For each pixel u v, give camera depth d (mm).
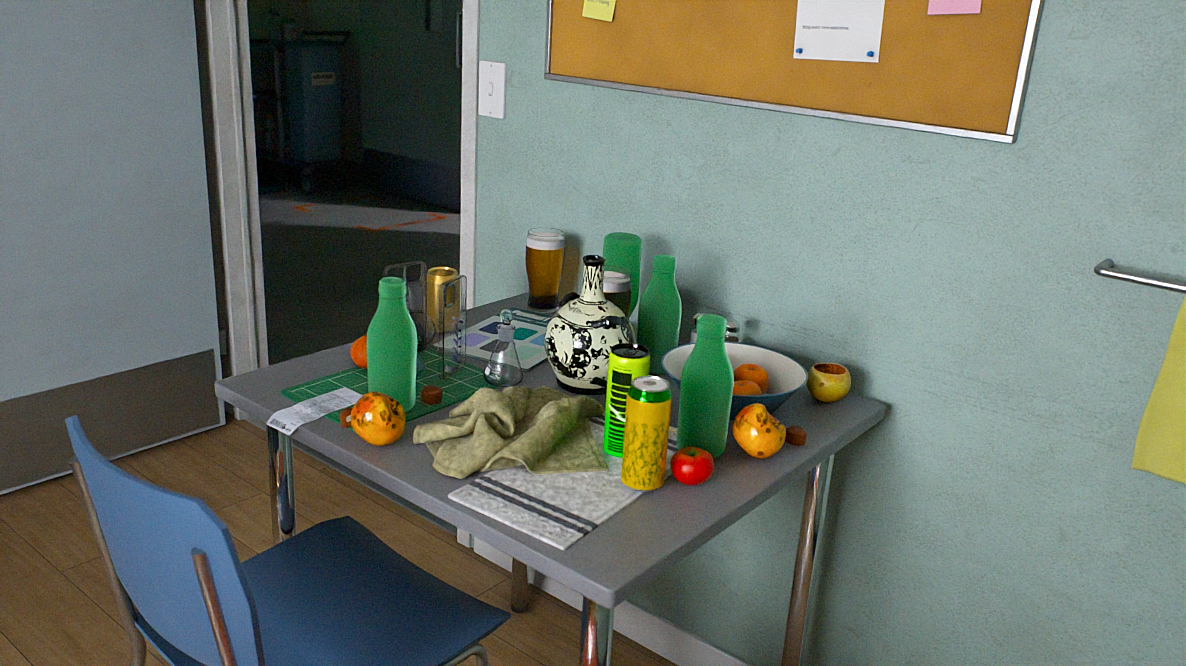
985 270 1499
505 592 2309
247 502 2629
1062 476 1494
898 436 1655
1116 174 1354
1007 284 1483
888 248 1591
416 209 6016
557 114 1979
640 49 1800
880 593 1747
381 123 6292
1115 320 1397
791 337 1746
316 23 6588
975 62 1429
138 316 2738
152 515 1098
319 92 6107
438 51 5808
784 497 1833
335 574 1563
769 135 1683
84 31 2438
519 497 1255
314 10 6570
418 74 5965
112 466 1117
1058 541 1521
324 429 1416
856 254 1630
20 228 2443
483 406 1350
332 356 1685
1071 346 1443
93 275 2612
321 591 1524
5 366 2501
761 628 1939
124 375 2750
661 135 1827
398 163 6272
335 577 1556
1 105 2340
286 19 6342
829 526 1784
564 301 1608
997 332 1509
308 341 3788
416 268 4810
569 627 2197
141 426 2830
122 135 2575
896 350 1622
